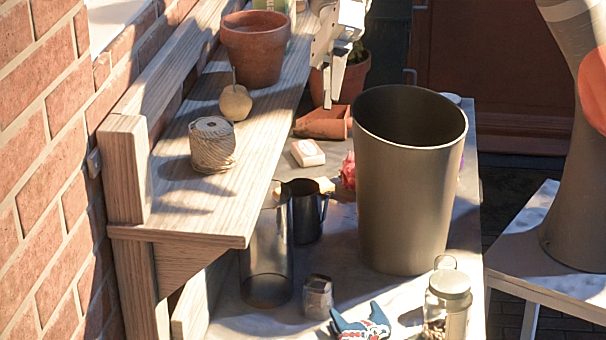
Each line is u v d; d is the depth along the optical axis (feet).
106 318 4.059
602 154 5.658
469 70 12.252
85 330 3.793
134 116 3.853
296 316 5.065
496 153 12.719
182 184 4.245
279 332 4.939
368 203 5.220
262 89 5.228
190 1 5.177
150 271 4.063
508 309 9.584
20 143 3.071
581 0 5.068
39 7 3.132
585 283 5.667
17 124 3.047
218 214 4.001
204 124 4.312
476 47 12.074
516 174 12.145
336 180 6.451
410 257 5.285
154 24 4.548
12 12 2.925
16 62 3.005
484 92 12.376
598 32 5.120
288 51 5.766
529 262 5.896
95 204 3.866
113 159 3.789
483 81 12.299
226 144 4.270
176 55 4.673
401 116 5.595
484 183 11.937
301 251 5.650
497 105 12.461
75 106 3.552
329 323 4.971
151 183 4.001
